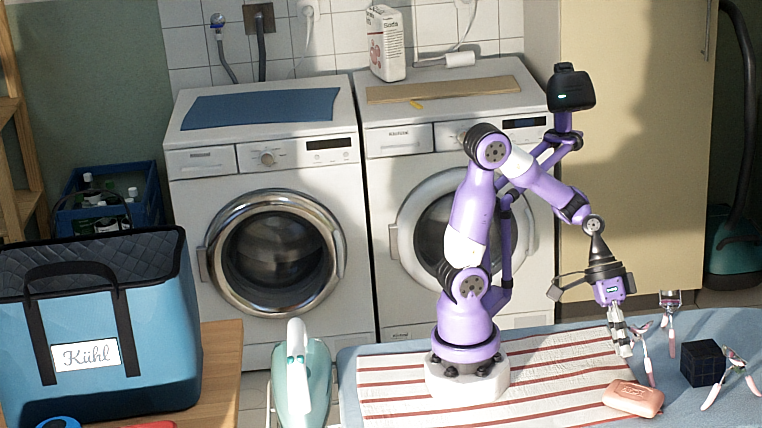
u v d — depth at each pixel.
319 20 3.698
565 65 1.940
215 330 2.103
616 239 3.518
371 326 3.482
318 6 3.657
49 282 1.957
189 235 3.295
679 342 1.906
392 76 3.539
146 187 3.573
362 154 3.494
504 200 1.849
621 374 1.823
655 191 3.459
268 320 3.440
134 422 1.831
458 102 3.322
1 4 3.556
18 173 3.836
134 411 1.833
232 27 3.682
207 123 3.295
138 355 1.786
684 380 1.796
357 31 3.725
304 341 1.874
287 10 3.674
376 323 3.769
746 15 3.833
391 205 3.335
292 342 1.766
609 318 1.763
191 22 3.663
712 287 3.736
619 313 1.714
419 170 3.295
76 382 1.797
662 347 1.895
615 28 3.226
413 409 1.773
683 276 3.598
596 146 3.377
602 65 3.270
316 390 1.773
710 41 3.269
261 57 3.671
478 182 1.671
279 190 3.269
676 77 3.307
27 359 1.770
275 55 3.735
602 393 1.777
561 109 1.904
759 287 3.808
